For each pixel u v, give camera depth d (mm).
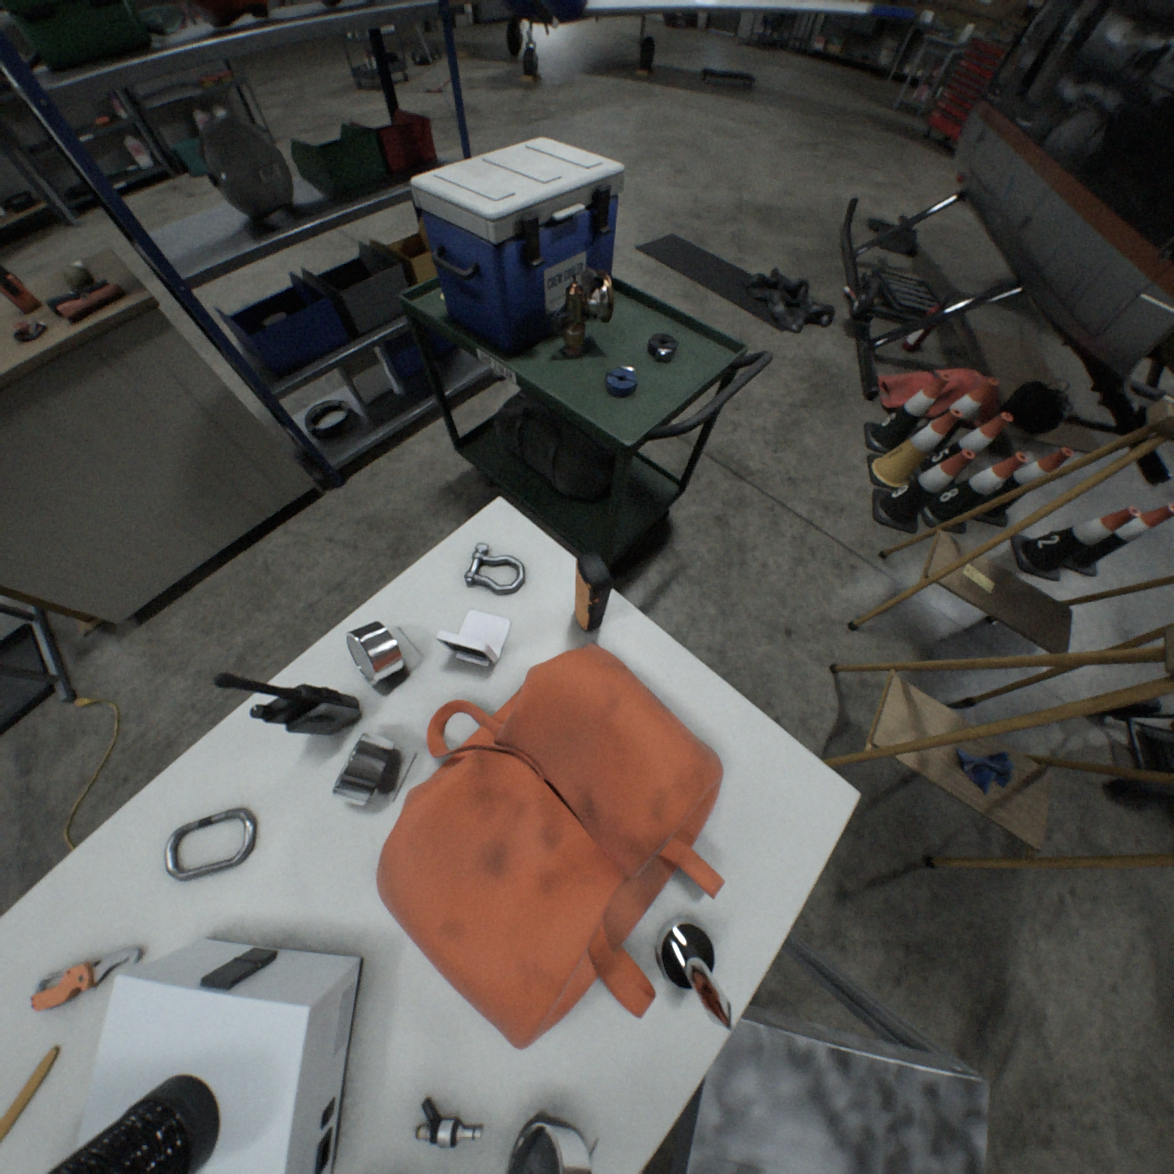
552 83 5240
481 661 528
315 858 424
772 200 3483
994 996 1042
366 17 865
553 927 341
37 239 2980
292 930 393
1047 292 1608
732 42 7856
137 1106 229
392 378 1957
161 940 378
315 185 1229
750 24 8081
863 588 1653
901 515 1761
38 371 839
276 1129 255
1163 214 1138
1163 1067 932
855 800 472
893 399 2200
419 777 467
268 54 6515
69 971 346
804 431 2067
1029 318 2800
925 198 3828
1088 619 1630
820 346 2428
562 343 1025
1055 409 1997
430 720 480
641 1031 370
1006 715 1428
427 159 1313
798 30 7577
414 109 4498
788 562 1696
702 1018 376
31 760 1214
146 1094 242
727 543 1727
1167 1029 976
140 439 1100
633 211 3211
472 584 584
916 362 2414
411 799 377
